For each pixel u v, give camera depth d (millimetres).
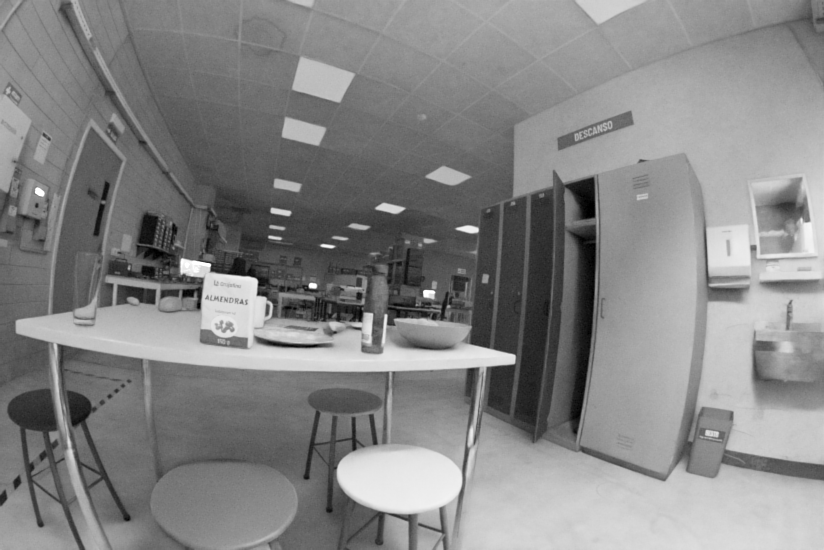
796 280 875
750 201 1165
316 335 724
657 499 958
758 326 1090
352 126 3397
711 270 1315
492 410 2253
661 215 1326
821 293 754
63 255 1239
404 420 2031
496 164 4165
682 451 1261
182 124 2914
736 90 1128
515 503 1090
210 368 2355
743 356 1155
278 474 539
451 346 904
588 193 1986
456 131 3402
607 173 1628
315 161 4431
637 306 1415
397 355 668
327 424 1768
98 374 1321
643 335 1363
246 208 7248
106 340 306
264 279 13198
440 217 7241
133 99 1762
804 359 679
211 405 1604
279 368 484
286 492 482
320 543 736
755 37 863
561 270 1821
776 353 808
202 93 2379
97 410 929
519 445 1715
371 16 1709
